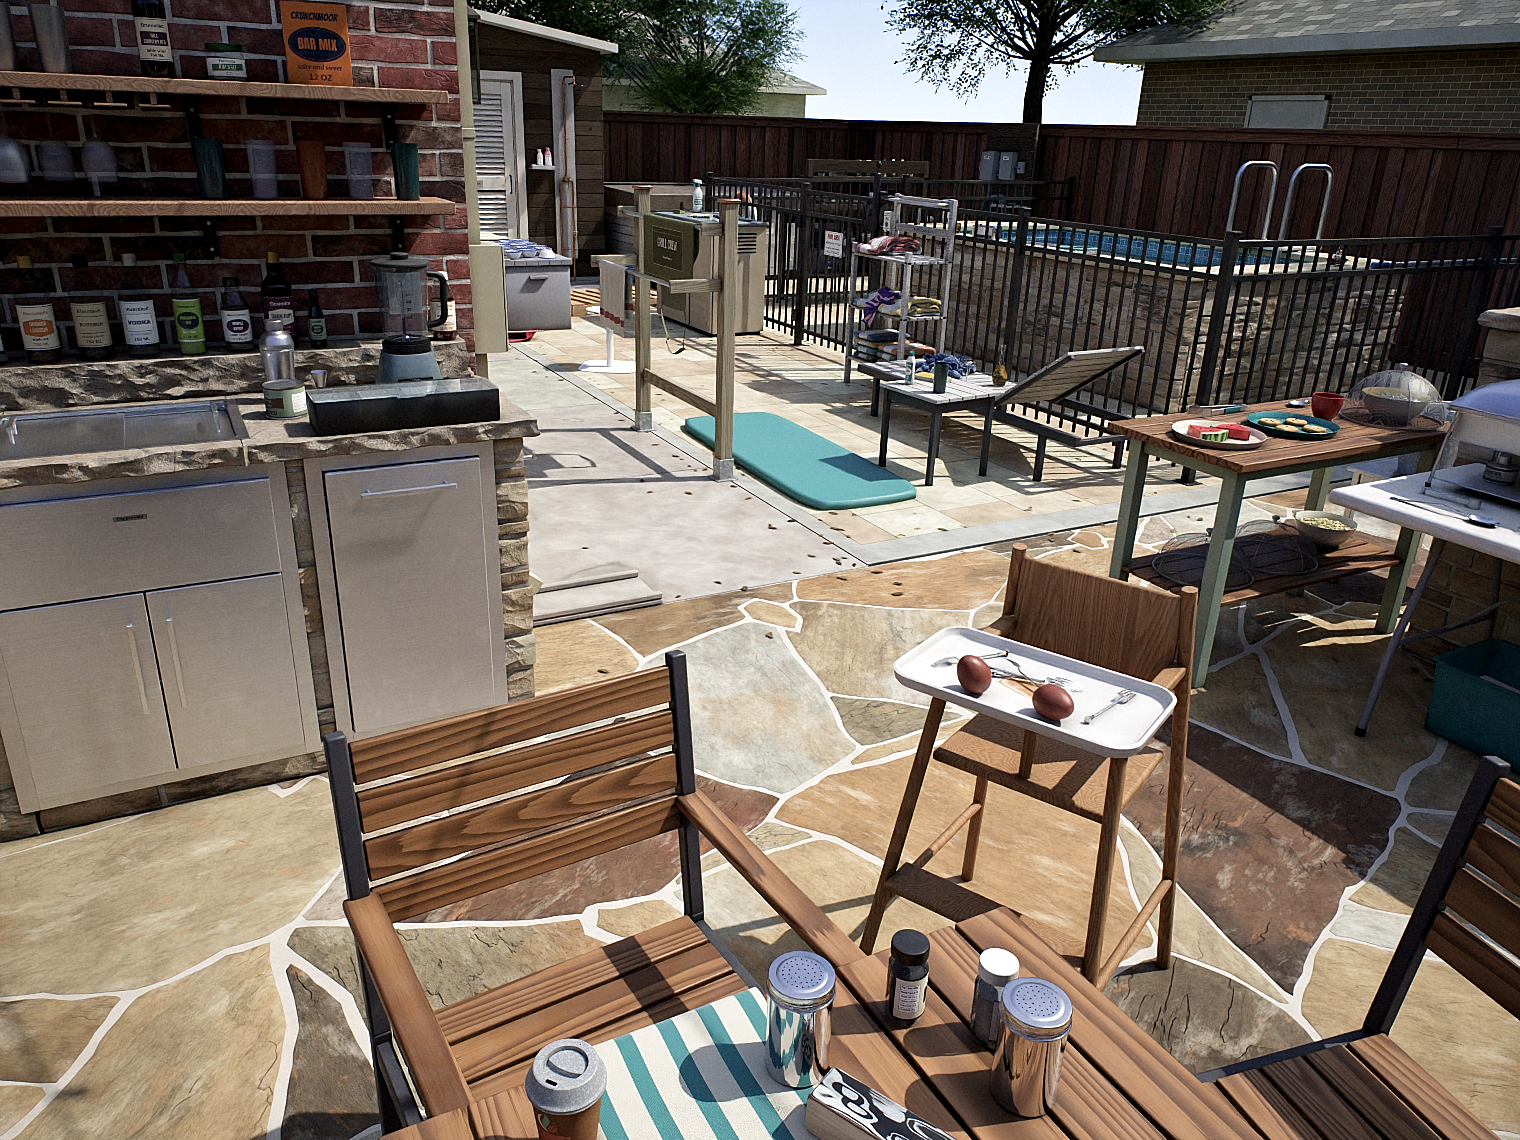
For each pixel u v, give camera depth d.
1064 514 5.306
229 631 2.752
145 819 2.804
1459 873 1.576
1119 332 7.562
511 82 11.455
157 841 2.722
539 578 4.034
